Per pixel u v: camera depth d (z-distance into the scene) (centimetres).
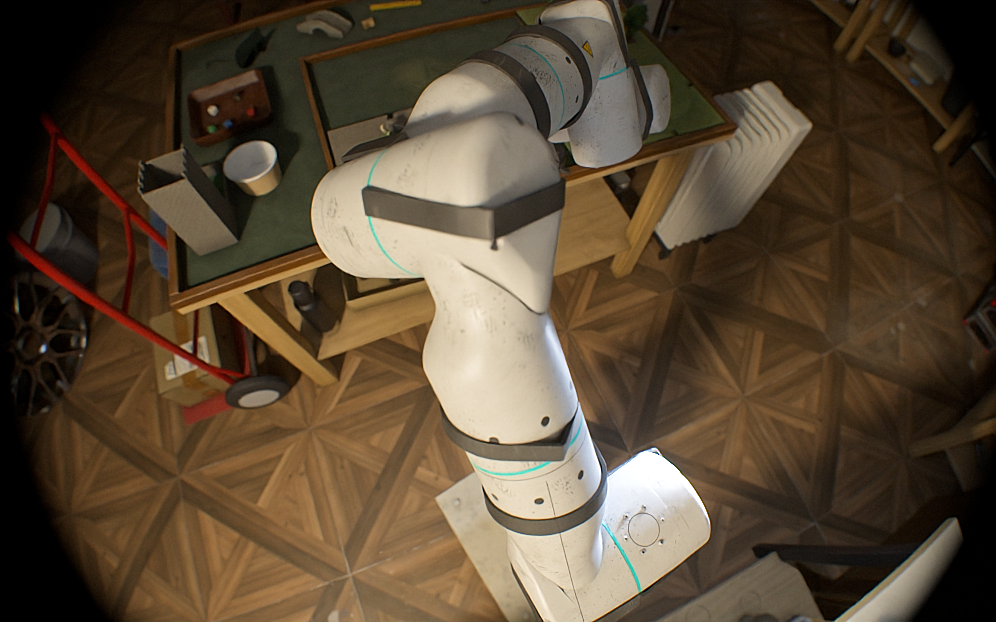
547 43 41.6
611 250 152.4
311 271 144.9
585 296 168.9
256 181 87.0
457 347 28.9
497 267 25.8
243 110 102.2
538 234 27.4
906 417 150.9
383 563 127.2
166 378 132.1
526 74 36.7
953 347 164.5
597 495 36.5
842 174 204.0
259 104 103.1
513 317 28.3
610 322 164.5
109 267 167.9
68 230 151.0
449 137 24.6
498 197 24.3
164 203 70.4
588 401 151.1
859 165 207.8
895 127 224.4
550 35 42.0
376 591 123.7
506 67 36.2
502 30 118.9
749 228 186.3
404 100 104.9
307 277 143.9
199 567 123.1
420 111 35.6
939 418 150.8
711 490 139.3
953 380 158.0
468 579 126.3
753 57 242.7
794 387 155.4
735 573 128.3
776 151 134.0
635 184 194.3
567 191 163.2
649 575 41.8
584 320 164.4
